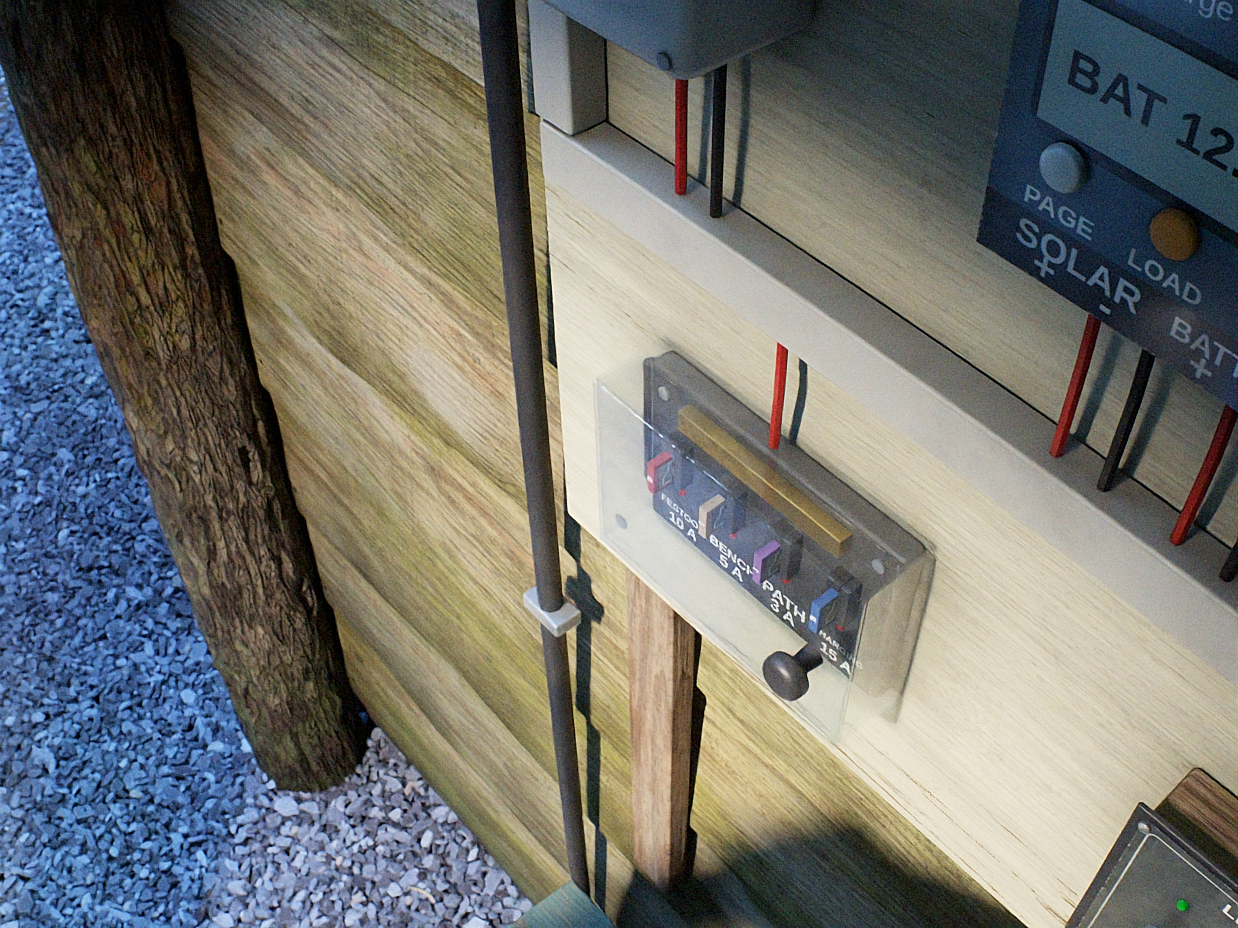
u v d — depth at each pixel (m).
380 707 1.762
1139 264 0.331
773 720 0.857
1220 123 0.290
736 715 0.892
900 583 0.559
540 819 1.428
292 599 1.607
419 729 1.668
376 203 0.931
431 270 0.943
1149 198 0.318
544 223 0.773
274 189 1.103
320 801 1.878
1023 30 0.322
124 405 1.337
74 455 2.352
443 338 0.977
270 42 0.950
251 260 1.223
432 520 1.192
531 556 1.063
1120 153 0.317
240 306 1.345
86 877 1.788
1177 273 0.323
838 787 0.832
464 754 1.526
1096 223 0.335
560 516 0.960
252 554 1.513
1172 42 0.290
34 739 1.941
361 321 1.081
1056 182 0.334
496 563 1.124
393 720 1.743
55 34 1.018
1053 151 0.330
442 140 0.821
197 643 2.053
